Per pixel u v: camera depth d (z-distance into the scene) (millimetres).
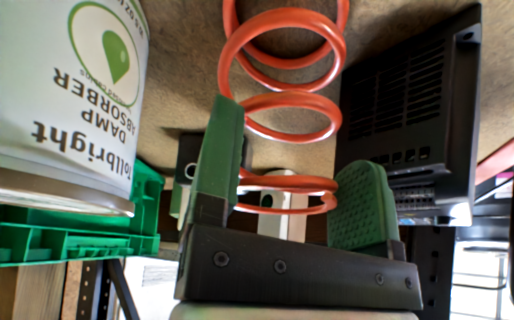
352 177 126
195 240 57
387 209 108
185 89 219
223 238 60
